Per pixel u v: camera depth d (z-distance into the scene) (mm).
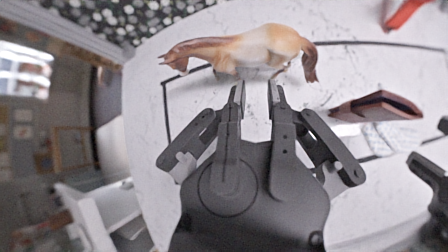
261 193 53
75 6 104
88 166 1714
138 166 337
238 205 52
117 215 398
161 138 303
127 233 419
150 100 308
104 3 139
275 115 76
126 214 411
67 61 1291
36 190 748
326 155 60
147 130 316
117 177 1550
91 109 1778
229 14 236
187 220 52
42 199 800
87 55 797
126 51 293
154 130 308
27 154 706
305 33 196
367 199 176
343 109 143
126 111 342
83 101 1715
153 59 302
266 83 228
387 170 160
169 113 292
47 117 1047
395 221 145
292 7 195
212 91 259
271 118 98
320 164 67
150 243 475
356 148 185
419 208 117
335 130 197
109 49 255
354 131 185
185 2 217
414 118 64
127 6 174
